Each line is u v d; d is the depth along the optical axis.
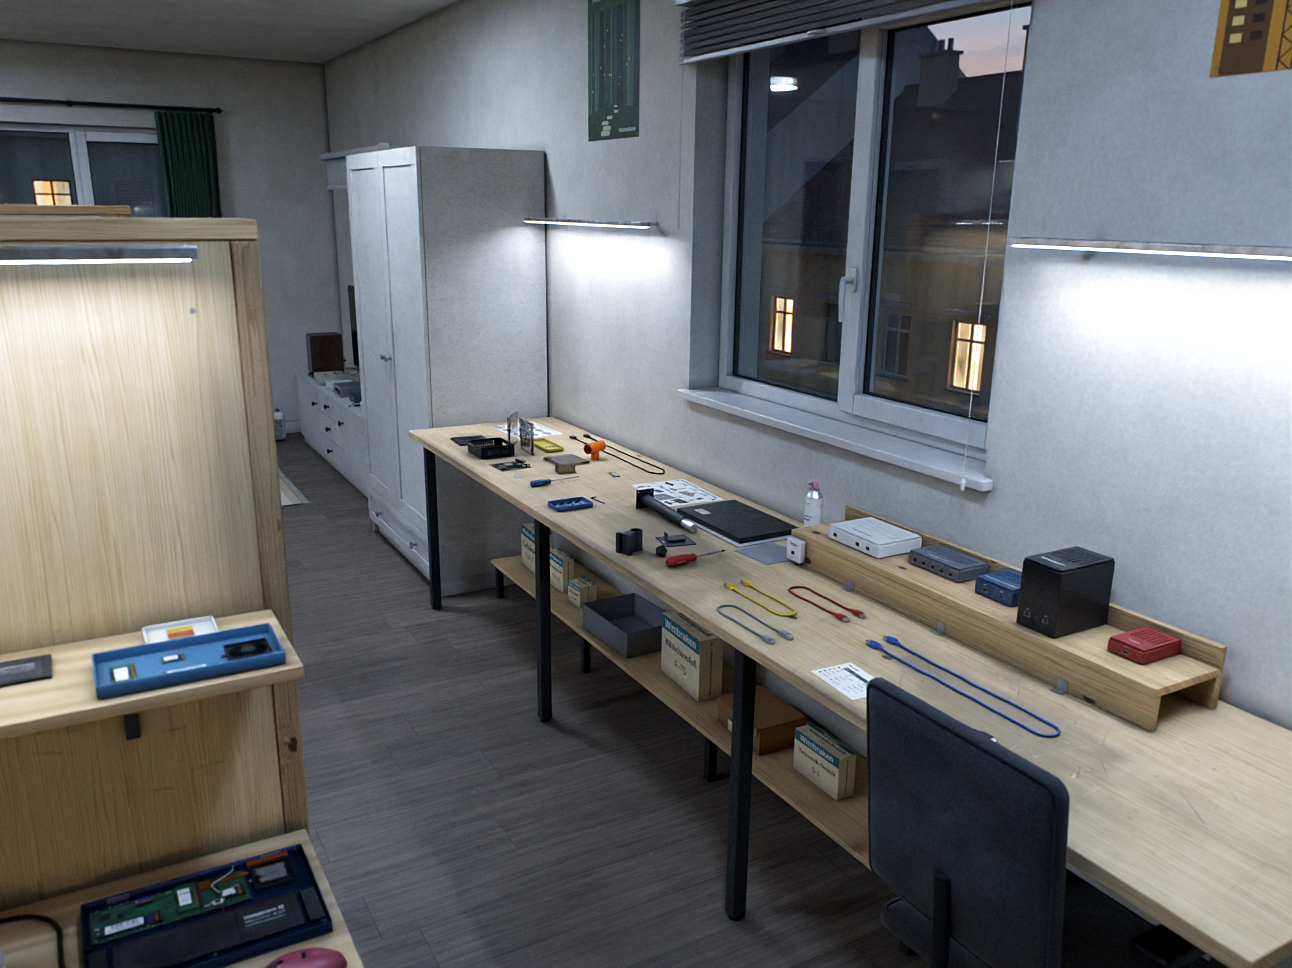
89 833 1.622
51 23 6.073
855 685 2.145
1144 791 1.769
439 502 4.705
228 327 1.543
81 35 6.505
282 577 1.670
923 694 2.110
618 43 3.889
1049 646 2.149
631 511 3.343
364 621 4.536
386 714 3.716
